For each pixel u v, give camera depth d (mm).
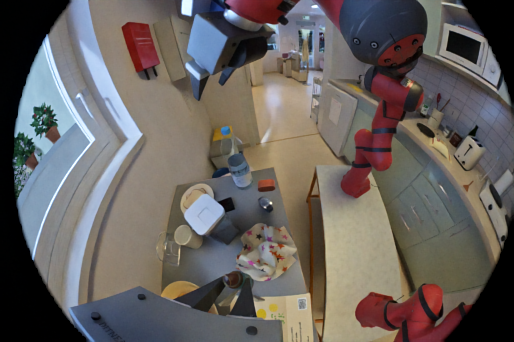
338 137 1537
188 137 987
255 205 578
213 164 1498
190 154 983
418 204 590
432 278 299
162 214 534
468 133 313
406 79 230
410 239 621
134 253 295
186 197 611
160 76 619
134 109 430
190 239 400
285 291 331
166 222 545
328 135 1774
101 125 340
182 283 304
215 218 338
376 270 419
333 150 1722
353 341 197
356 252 514
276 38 4839
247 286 118
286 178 1572
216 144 1409
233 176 564
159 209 523
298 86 3964
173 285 292
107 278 144
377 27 56
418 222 572
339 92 1275
